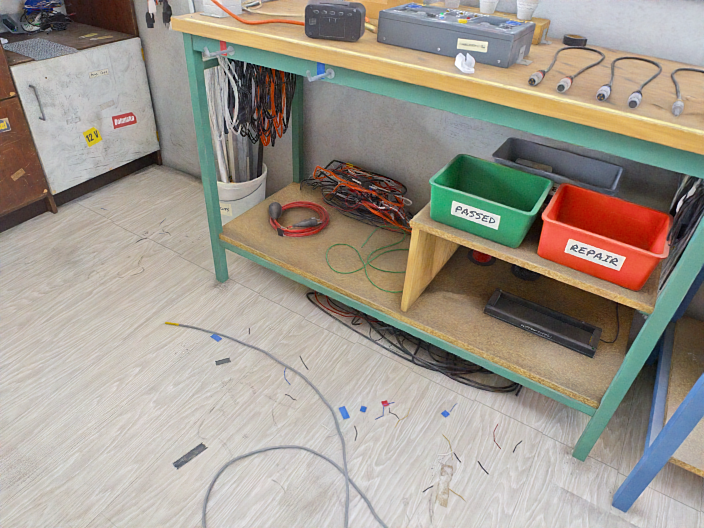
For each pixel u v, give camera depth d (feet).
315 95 5.673
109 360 4.646
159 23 6.438
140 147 7.355
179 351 4.783
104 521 3.459
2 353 4.637
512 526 3.578
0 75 5.382
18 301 5.221
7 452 3.832
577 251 3.293
